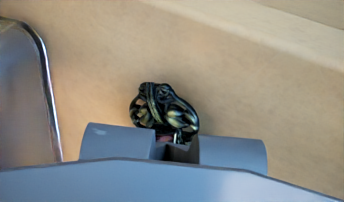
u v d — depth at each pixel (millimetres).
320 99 207
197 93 238
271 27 214
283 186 119
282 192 119
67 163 119
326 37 211
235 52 218
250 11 224
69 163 119
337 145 213
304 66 204
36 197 120
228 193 119
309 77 205
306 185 229
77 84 277
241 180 119
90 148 159
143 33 239
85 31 257
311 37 210
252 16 220
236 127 235
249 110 227
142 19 235
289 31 212
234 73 223
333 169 219
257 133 230
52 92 290
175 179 119
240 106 229
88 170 119
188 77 236
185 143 241
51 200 120
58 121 299
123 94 262
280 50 207
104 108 274
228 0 230
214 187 119
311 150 220
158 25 232
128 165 118
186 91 241
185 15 223
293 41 206
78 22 256
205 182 119
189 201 120
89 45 260
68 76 278
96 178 119
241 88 224
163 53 238
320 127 213
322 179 224
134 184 119
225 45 219
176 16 225
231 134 238
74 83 278
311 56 202
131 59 249
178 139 243
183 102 234
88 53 262
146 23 235
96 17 249
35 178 119
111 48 253
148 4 230
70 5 254
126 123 271
